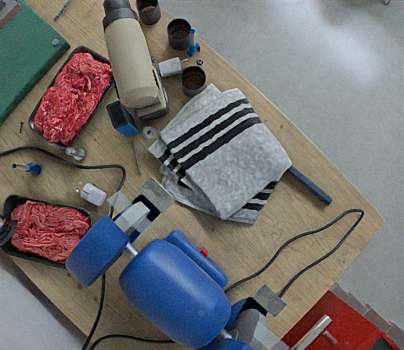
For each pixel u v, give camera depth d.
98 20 0.668
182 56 0.665
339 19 1.534
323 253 0.651
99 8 0.669
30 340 0.544
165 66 0.633
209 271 0.593
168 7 1.532
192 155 0.628
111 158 0.657
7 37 0.636
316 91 1.518
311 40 1.528
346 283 1.483
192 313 0.458
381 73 1.524
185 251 0.594
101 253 0.425
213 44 1.524
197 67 0.607
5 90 0.631
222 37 1.526
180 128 0.630
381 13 1.537
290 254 0.651
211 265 0.598
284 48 1.525
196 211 0.653
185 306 0.458
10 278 0.647
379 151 1.508
